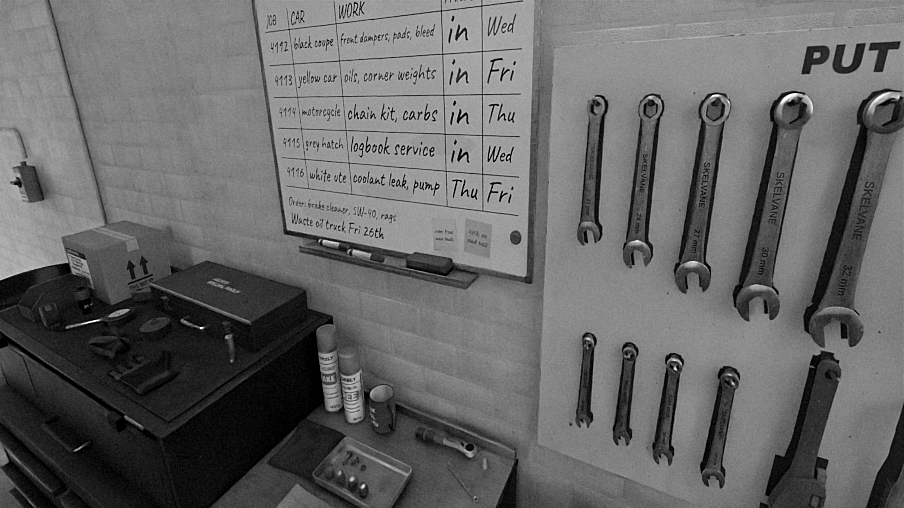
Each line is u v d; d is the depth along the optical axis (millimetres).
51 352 1252
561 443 1080
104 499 1091
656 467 969
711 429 885
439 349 1241
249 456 1149
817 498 779
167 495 1011
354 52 1100
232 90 1393
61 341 1299
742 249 774
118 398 1054
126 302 1522
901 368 707
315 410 1350
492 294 1101
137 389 1056
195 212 1688
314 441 1223
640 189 809
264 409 1177
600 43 828
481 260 1074
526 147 940
